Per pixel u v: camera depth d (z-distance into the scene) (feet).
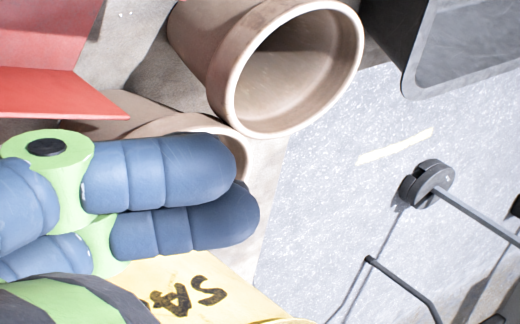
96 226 0.471
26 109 1.515
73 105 1.614
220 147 0.455
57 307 0.229
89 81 1.865
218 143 0.457
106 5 1.756
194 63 1.799
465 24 4.643
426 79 4.166
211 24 1.748
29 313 0.213
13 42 1.649
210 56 1.728
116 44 1.844
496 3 4.909
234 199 0.491
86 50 1.802
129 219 0.481
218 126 1.726
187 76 2.056
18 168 0.414
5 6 1.584
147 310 0.261
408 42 3.925
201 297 1.973
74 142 0.442
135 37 1.866
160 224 0.482
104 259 0.486
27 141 0.441
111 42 1.831
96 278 0.264
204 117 1.745
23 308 0.215
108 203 0.439
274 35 1.974
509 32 4.710
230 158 0.457
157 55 1.945
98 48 1.819
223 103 1.696
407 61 3.850
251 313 1.976
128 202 0.444
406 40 3.934
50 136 0.446
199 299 1.964
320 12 1.815
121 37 1.840
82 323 0.228
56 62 1.748
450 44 4.455
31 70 1.704
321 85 1.938
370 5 4.119
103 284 0.261
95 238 0.475
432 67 4.255
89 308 0.239
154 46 1.920
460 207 9.204
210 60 1.729
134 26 1.843
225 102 1.691
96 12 1.728
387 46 4.077
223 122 1.781
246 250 2.782
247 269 2.869
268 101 1.932
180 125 1.685
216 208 0.487
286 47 1.965
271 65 1.979
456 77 4.249
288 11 1.638
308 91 1.945
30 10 1.625
